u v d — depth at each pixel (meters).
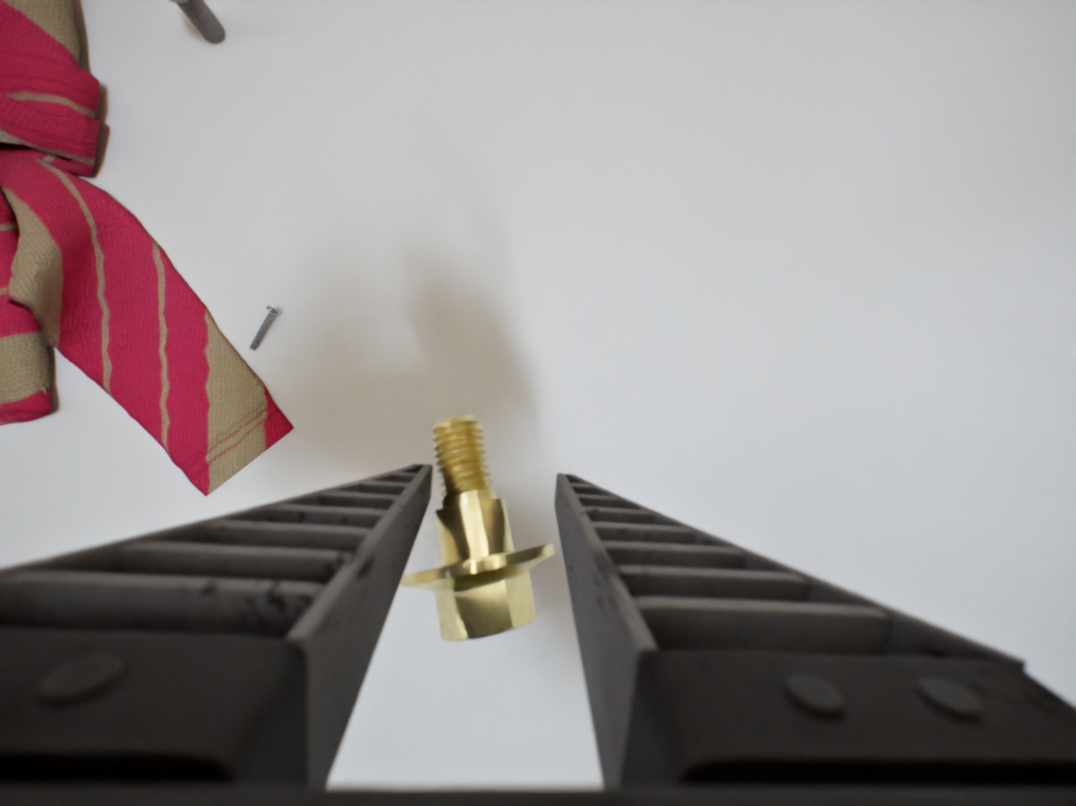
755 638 0.059
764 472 0.331
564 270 0.308
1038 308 0.348
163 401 0.283
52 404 0.279
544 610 0.319
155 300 0.279
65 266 0.253
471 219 0.299
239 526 0.070
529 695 0.321
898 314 0.336
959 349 0.342
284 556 0.062
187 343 0.283
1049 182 0.343
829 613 0.059
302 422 0.295
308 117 0.286
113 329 0.278
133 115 0.275
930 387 0.342
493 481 0.310
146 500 0.288
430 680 0.313
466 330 0.303
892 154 0.328
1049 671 0.366
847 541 0.341
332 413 0.297
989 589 0.356
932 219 0.334
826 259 0.327
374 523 0.081
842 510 0.339
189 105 0.278
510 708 0.320
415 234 0.296
